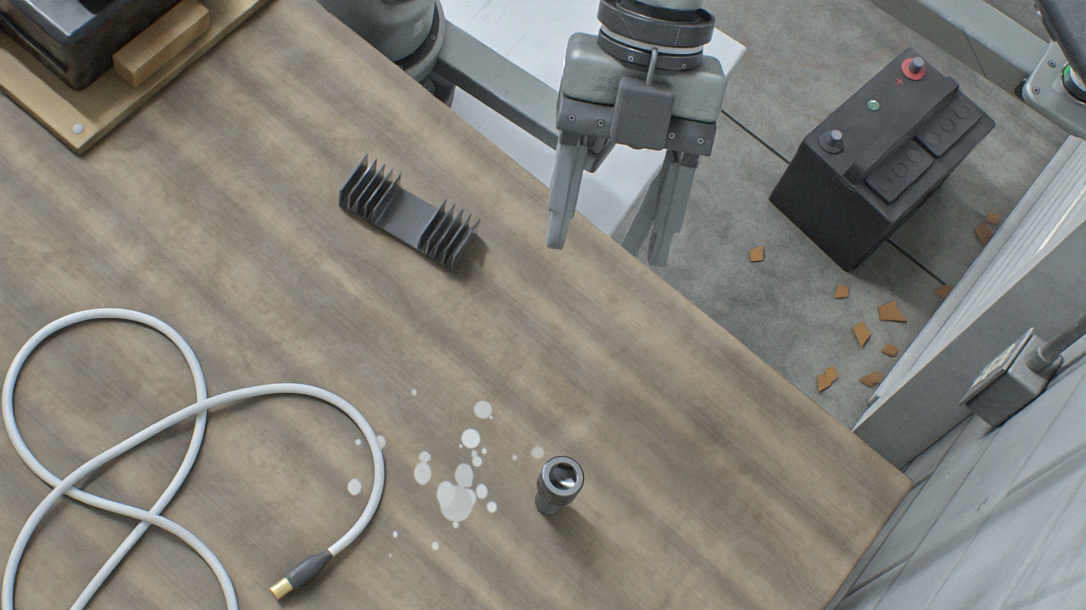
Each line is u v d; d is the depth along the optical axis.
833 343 2.122
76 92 1.078
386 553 0.988
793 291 2.147
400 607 0.975
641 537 1.024
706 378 1.085
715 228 2.168
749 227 2.179
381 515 0.998
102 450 0.983
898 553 1.577
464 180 1.118
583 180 1.343
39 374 0.997
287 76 1.129
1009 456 1.421
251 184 1.085
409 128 1.129
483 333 1.068
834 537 1.050
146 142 1.084
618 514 1.029
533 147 1.348
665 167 0.905
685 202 0.891
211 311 1.038
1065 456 1.221
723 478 1.054
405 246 1.086
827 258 2.181
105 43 1.053
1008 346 1.683
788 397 1.090
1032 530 1.132
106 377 1.005
